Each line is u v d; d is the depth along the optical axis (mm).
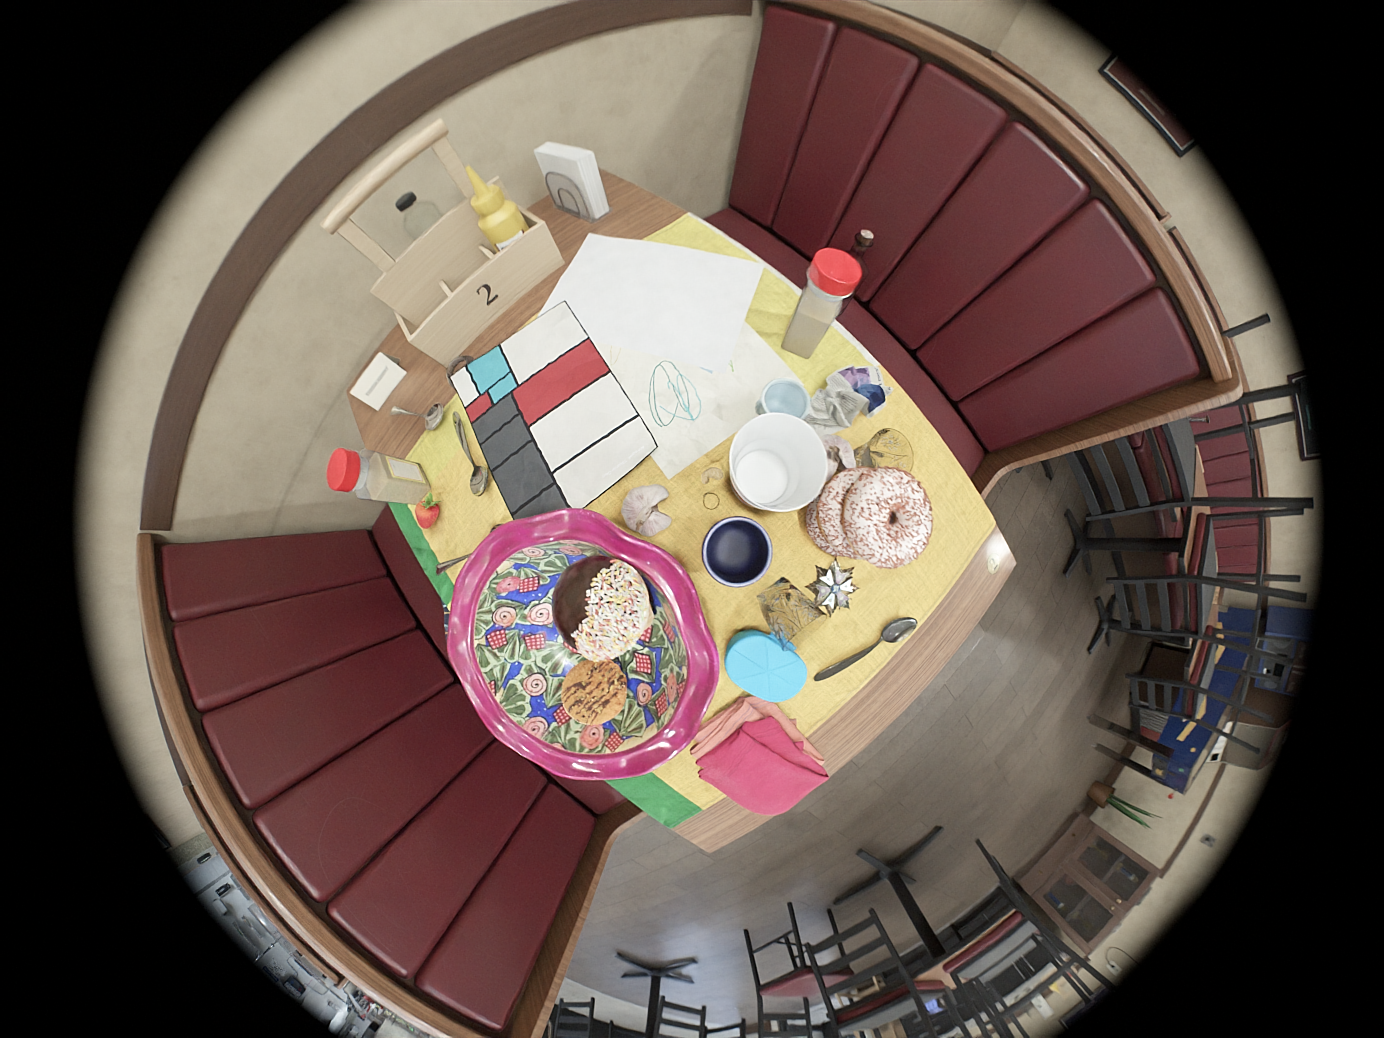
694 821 337
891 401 357
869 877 1027
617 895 1026
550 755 243
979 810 1040
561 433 354
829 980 546
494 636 274
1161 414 177
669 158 444
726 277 364
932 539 351
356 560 529
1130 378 219
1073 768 1035
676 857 1043
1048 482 1114
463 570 236
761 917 1017
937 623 348
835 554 326
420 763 376
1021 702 1068
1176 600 618
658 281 362
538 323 360
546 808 511
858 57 159
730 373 358
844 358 360
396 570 622
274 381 221
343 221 128
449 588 347
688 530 352
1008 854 1008
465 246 279
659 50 192
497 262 288
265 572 289
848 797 1057
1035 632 1084
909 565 350
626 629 213
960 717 1070
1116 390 255
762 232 658
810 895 1025
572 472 352
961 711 1071
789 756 310
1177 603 614
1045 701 1066
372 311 311
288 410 273
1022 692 1071
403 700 439
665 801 338
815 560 349
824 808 1055
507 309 364
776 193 532
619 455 352
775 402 323
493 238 270
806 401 287
